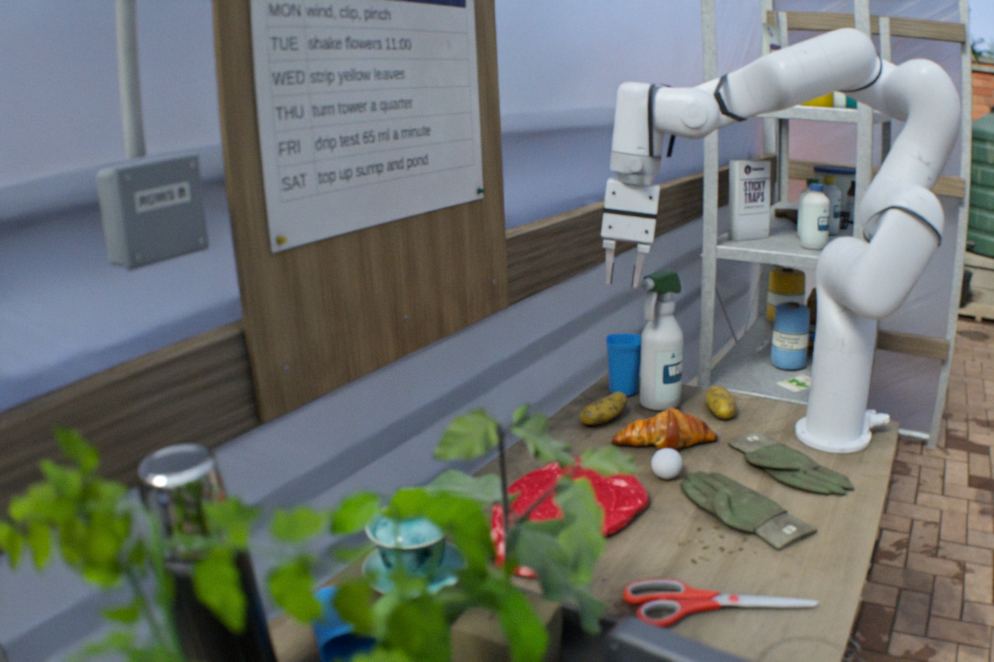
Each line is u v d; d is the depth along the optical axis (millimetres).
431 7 894
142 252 614
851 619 691
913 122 895
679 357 1202
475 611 651
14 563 318
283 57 716
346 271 857
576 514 533
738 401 1248
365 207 863
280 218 756
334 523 450
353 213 847
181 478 507
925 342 2606
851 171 2175
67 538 313
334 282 843
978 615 1753
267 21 688
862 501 908
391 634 366
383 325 928
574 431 1176
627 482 977
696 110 966
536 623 412
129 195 591
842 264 946
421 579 390
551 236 1281
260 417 790
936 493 2425
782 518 877
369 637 711
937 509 2322
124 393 645
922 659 1645
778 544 830
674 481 1006
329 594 721
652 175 1040
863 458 1019
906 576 2000
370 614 349
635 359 1262
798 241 1852
